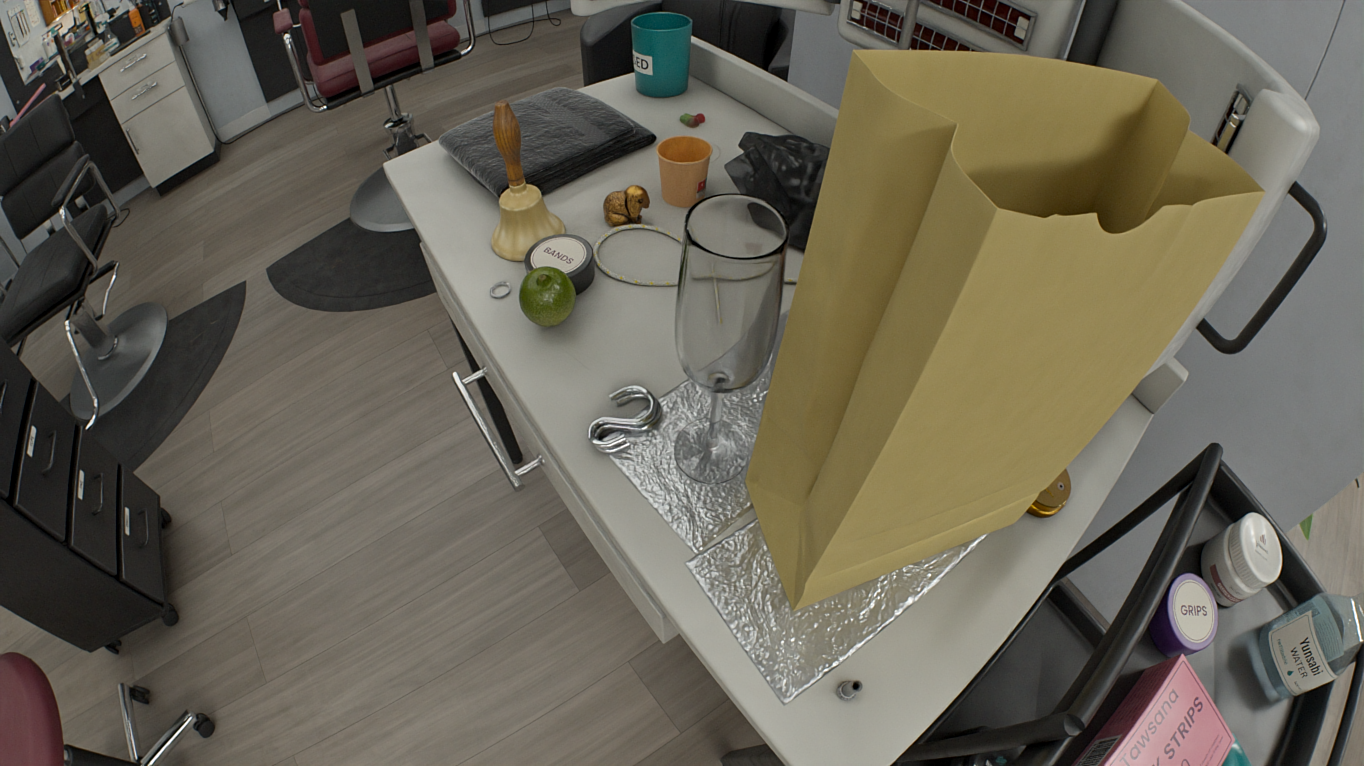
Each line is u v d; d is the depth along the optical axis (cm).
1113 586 101.9
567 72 266.6
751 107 78.7
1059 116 21.7
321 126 244.9
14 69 119.5
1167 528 37.7
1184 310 21.4
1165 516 84.7
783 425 33.6
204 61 211.1
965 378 18.3
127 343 149.1
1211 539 36.3
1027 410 22.5
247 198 207.7
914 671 34.0
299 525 119.5
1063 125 22.3
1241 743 25.4
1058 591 63.7
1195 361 70.1
